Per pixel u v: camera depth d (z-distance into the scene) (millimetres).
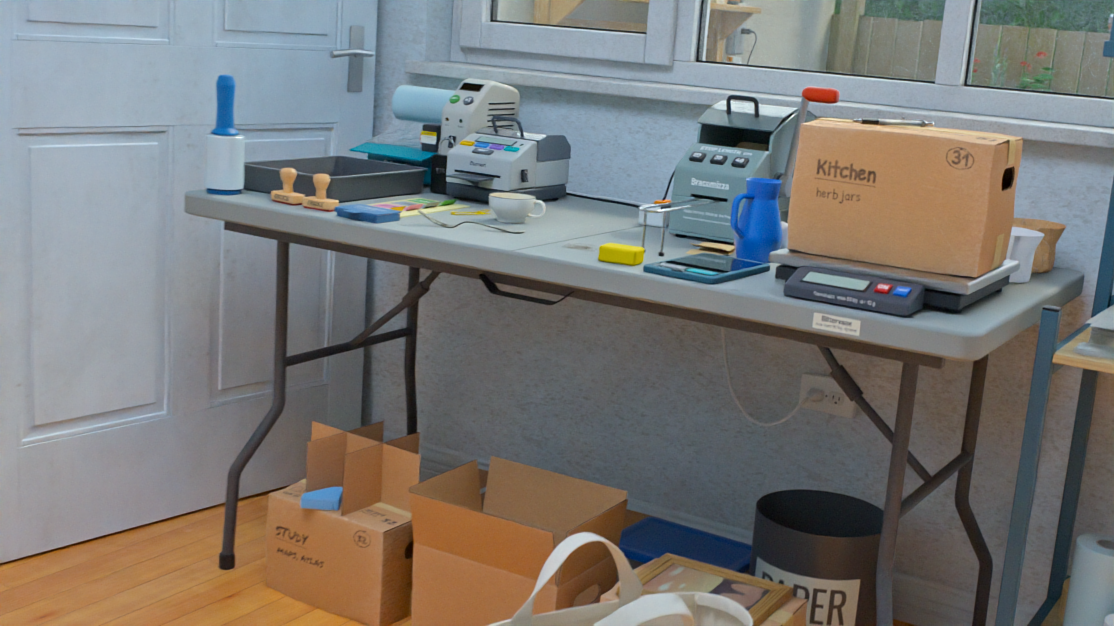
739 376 2871
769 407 2846
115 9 2646
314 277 3168
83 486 2795
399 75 3210
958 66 2636
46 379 2685
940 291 1974
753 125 2463
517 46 3117
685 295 2064
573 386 3090
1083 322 2495
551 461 3152
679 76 2943
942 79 2655
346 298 3254
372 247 2365
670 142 2872
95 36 2629
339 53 3014
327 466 2624
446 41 3224
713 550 2705
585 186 2995
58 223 2640
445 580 2423
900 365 2686
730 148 2466
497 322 3172
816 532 2686
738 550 2714
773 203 2264
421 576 2449
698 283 2058
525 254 2205
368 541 2510
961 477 2462
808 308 1965
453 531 2381
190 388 2954
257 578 2722
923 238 2001
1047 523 2584
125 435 2849
